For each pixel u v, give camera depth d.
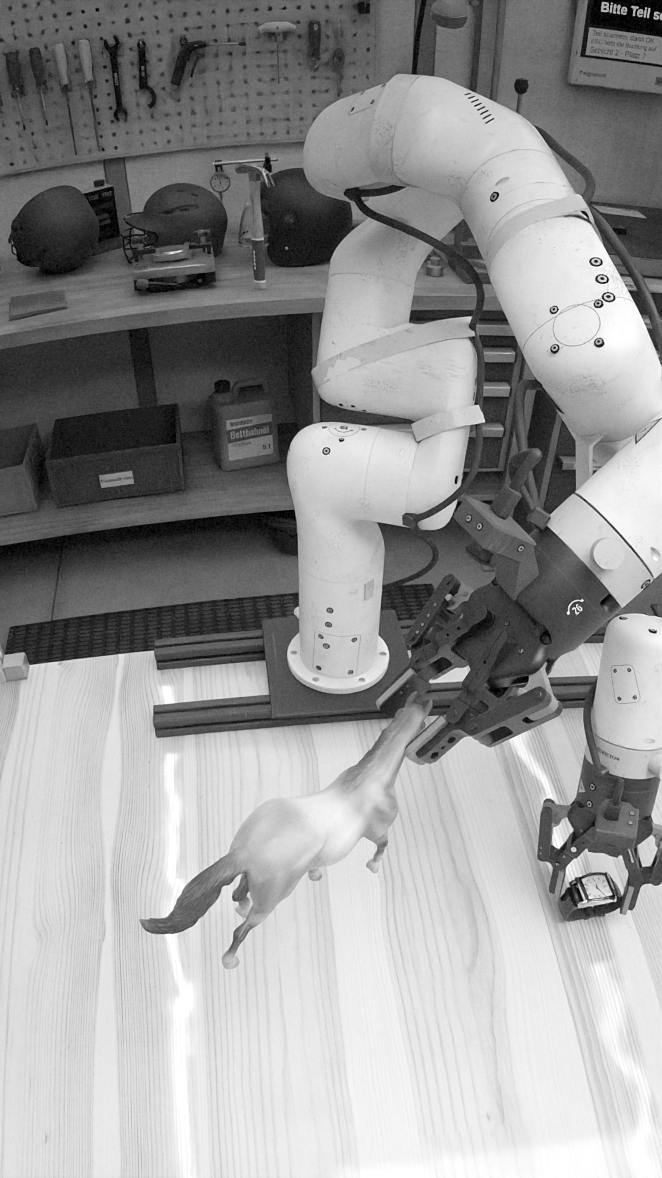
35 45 1.479
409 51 1.573
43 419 2.476
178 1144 0.698
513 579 0.452
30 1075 0.739
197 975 0.790
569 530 0.438
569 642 0.469
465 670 1.007
